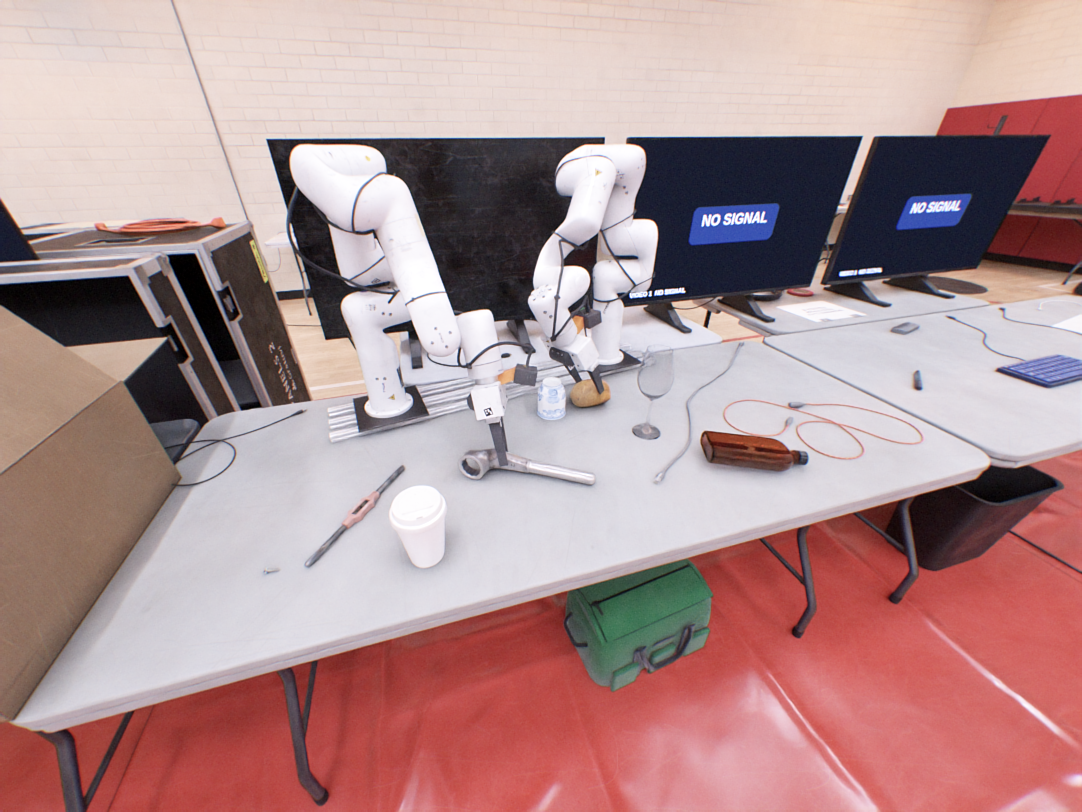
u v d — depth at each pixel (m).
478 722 1.099
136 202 3.879
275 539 0.736
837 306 1.828
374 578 0.662
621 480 0.856
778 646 1.256
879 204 1.652
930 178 1.656
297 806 0.960
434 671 1.211
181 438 1.018
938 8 5.150
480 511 0.786
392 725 1.096
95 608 0.625
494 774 1.005
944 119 5.949
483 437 0.999
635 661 1.108
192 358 1.060
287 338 1.795
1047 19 4.942
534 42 4.144
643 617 1.113
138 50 3.407
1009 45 5.269
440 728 1.089
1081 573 1.451
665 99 4.763
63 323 1.015
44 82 3.347
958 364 1.302
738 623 1.321
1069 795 0.954
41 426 0.601
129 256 0.983
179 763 1.034
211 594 0.643
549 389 1.029
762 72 4.924
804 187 1.521
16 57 3.241
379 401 1.027
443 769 1.015
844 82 5.277
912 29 5.188
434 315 0.704
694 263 1.556
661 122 4.877
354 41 3.757
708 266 1.579
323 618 0.605
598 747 1.047
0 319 0.639
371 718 1.111
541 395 1.043
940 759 1.015
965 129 5.751
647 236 1.092
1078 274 5.020
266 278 1.655
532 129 4.525
